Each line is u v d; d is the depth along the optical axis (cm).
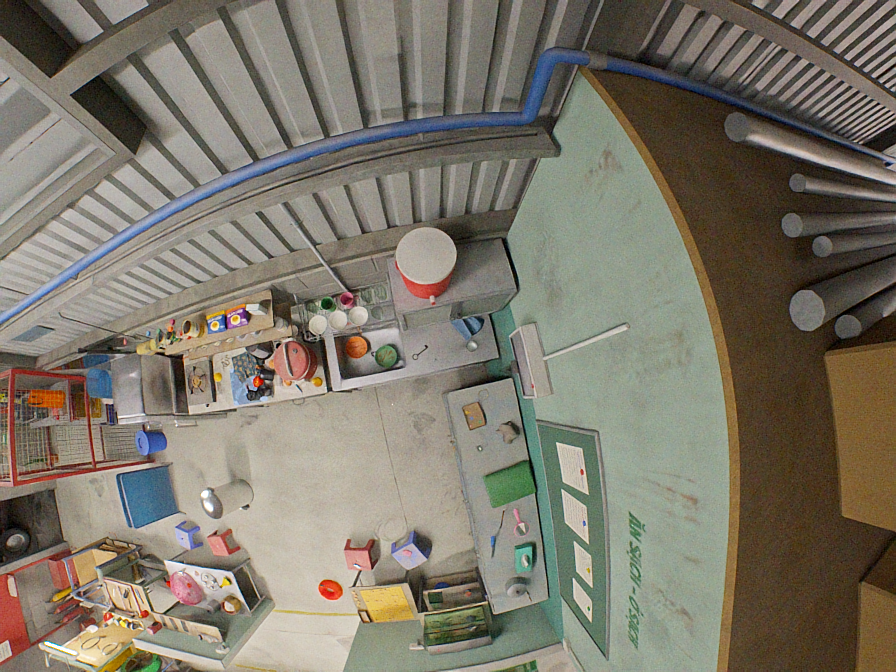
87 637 115.1
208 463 286.3
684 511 53.5
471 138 79.8
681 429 57.4
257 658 228.5
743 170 51.7
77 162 42.2
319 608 255.1
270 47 46.5
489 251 161.3
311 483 287.0
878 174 52.6
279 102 66.7
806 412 39.0
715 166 50.9
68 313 109.5
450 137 82.0
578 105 67.1
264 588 257.0
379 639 191.9
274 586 258.6
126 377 175.5
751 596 30.9
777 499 35.4
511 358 206.9
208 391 216.8
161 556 253.6
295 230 133.1
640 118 52.2
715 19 38.5
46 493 252.1
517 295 169.6
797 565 31.2
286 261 149.5
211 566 258.0
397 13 47.7
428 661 157.3
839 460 34.8
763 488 36.3
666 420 63.5
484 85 75.1
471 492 193.5
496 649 160.1
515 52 62.3
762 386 40.5
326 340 231.3
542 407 161.8
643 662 55.7
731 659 27.5
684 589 47.0
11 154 28.7
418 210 146.5
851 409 33.0
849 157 49.3
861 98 46.5
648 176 53.3
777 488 36.0
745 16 30.4
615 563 87.0
